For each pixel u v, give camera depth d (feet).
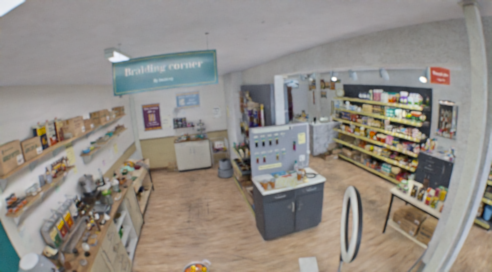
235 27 3.576
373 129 15.082
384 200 11.499
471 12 1.275
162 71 3.672
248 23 3.376
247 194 12.673
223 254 8.595
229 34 4.074
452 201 2.359
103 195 7.968
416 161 11.416
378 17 2.732
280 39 4.866
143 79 3.592
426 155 10.351
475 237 5.684
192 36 3.880
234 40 4.706
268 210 8.966
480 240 5.305
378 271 6.398
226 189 15.126
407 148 12.032
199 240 9.563
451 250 2.185
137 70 3.525
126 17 2.169
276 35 4.417
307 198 9.436
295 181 9.454
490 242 4.756
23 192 3.354
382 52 3.624
